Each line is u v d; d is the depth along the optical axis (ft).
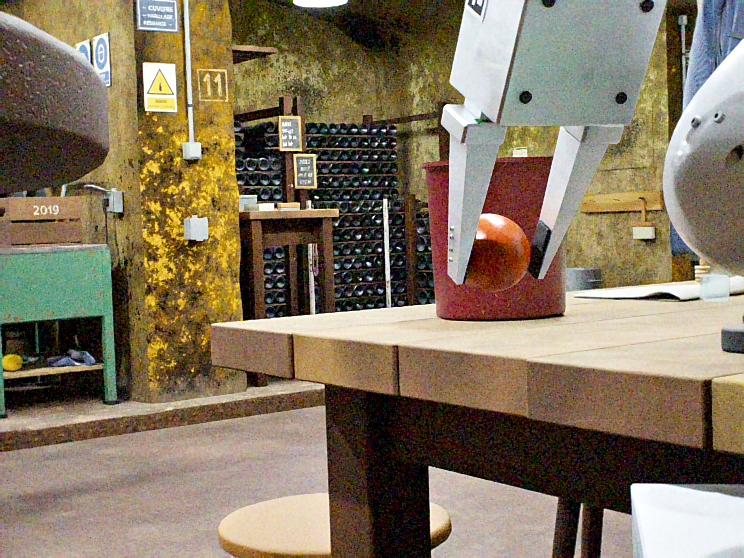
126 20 16.873
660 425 2.419
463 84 1.957
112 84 17.399
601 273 25.120
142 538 10.680
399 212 27.498
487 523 10.781
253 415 17.307
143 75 16.806
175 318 17.162
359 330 3.586
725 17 10.246
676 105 23.555
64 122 0.952
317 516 5.250
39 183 1.378
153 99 16.878
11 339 18.517
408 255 26.734
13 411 16.724
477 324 3.649
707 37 10.314
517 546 9.997
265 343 3.718
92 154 1.111
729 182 1.873
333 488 4.044
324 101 30.490
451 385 2.999
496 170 3.676
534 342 3.080
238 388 17.809
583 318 3.729
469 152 1.945
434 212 3.835
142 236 16.869
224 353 3.944
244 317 21.341
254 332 3.771
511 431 3.414
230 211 17.669
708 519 2.027
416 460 3.796
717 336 3.071
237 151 26.865
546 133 26.247
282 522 5.166
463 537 10.334
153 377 17.011
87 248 16.772
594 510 6.532
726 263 2.005
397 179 29.525
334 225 26.432
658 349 2.830
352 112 31.013
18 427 15.349
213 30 17.458
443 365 3.021
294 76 29.939
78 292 16.718
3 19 0.833
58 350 19.829
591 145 2.037
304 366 3.554
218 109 17.513
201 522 11.182
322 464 13.658
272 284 25.497
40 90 0.887
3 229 16.468
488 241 2.083
